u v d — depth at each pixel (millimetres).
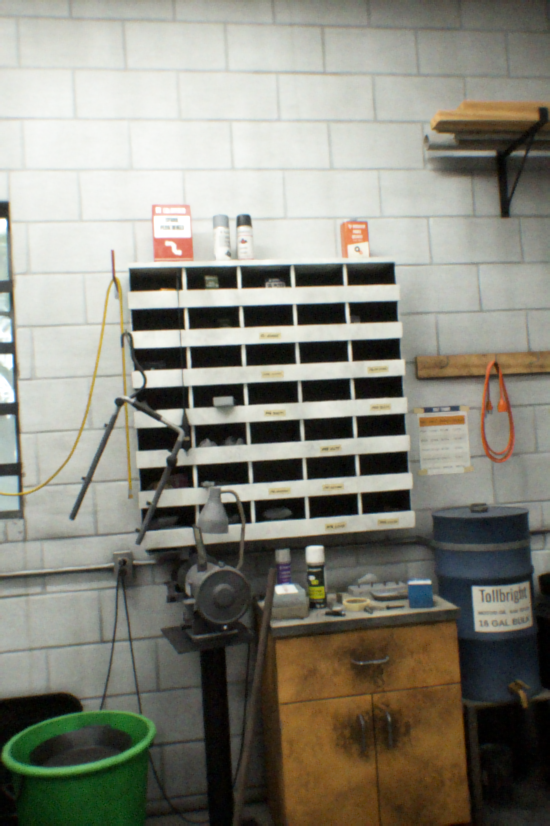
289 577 2743
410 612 2429
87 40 2871
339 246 2985
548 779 2835
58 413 2783
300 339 2736
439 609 2446
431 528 2985
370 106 3036
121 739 2506
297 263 2748
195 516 2834
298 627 2355
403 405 2783
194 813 2773
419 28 3090
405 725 2408
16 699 2658
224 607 2334
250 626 2854
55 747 2492
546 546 3058
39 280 2797
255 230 2936
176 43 2924
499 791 2711
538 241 3121
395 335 2794
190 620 2477
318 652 2376
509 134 2895
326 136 3000
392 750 2397
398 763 2398
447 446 3012
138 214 2867
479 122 2742
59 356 2795
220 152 2929
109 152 2862
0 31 2821
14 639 2718
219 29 2954
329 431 2936
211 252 2904
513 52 3147
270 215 2947
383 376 2849
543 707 2842
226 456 2670
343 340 2810
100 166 2854
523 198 3121
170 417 2646
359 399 2962
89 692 2750
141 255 2861
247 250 2796
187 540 2634
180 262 2681
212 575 2331
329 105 3009
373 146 3030
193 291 2678
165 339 2658
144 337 2646
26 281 2789
